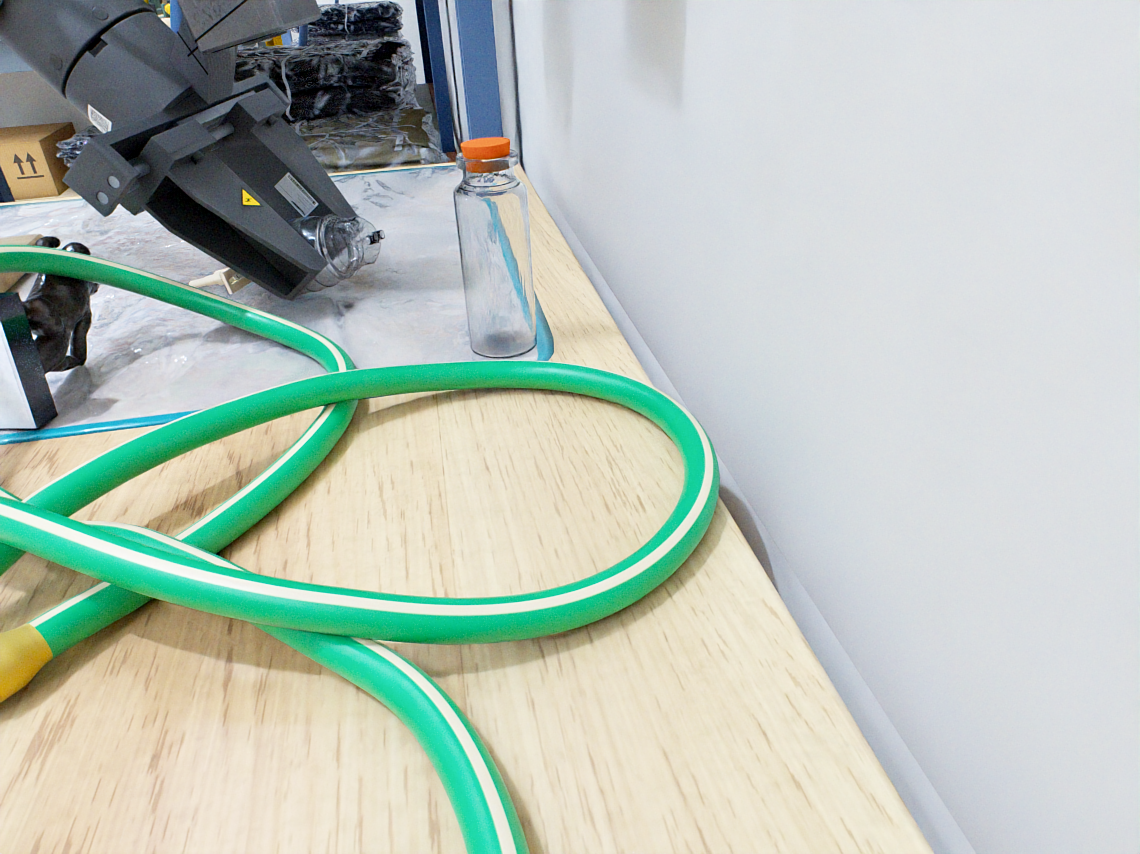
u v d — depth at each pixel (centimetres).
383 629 18.4
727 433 29.9
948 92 15.0
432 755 16.5
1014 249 13.8
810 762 16.9
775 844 15.4
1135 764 12.7
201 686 19.5
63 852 16.0
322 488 26.5
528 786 16.7
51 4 33.3
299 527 24.8
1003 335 14.4
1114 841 13.4
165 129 36.0
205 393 32.8
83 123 339.5
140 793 17.0
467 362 31.0
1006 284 14.1
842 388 20.6
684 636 20.1
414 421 30.0
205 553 20.7
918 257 16.6
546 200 67.5
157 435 24.6
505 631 19.0
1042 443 13.8
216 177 35.7
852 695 22.4
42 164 298.7
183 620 21.5
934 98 15.4
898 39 16.3
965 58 14.4
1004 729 15.9
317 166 42.6
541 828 15.9
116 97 34.8
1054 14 12.3
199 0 32.8
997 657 15.8
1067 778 14.3
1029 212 13.4
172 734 18.3
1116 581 12.6
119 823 16.5
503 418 29.9
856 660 21.9
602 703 18.5
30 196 303.2
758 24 22.6
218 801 16.8
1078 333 12.7
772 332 24.5
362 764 17.4
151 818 16.5
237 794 16.9
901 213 17.0
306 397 27.9
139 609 21.9
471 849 14.7
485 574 22.5
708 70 26.9
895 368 18.0
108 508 26.1
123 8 34.6
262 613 18.4
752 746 17.3
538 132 66.8
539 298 40.0
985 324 14.8
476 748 16.3
